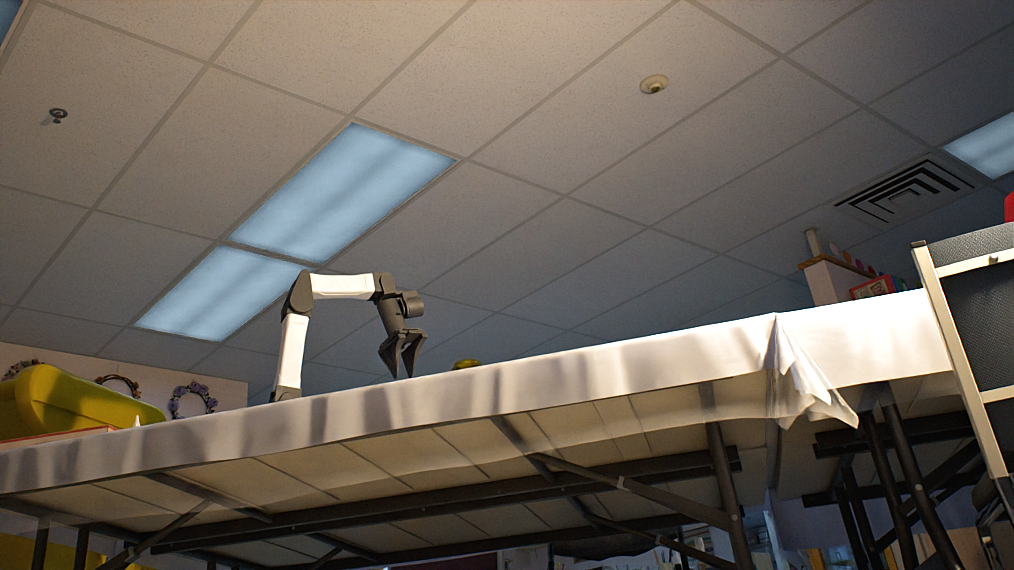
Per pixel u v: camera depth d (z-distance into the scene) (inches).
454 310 208.73
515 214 171.73
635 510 105.66
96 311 194.71
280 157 149.08
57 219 160.64
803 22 129.50
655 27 128.01
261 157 148.65
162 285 186.34
